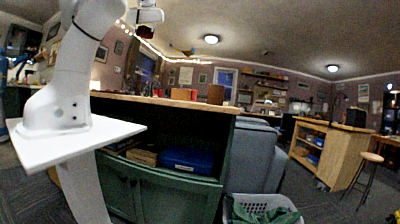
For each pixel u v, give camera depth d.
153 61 3.772
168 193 0.524
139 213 0.554
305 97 3.721
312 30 1.453
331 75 2.917
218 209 0.895
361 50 1.133
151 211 0.549
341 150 0.910
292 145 2.057
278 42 2.267
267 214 0.710
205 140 0.817
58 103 0.174
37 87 0.859
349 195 0.680
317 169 1.160
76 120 0.221
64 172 0.203
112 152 0.593
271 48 2.635
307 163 1.501
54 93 0.168
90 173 0.270
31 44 1.178
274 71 3.854
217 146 0.808
